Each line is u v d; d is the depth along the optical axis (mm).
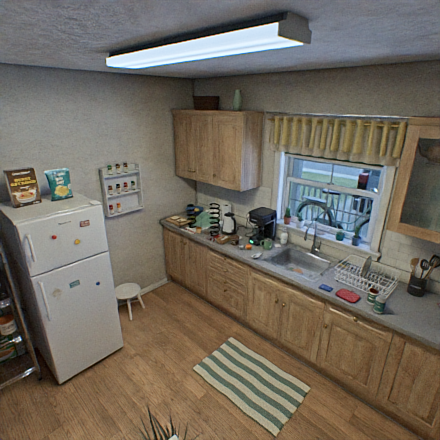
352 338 2268
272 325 2846
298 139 2700
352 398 2454
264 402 2413
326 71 2433
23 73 2337
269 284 2729
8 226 2191
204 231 3395
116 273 3443
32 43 1499
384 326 2062
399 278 2356
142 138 3235
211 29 1190
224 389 2519
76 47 1592
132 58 1552
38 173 2594
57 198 2442
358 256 2650
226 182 3117
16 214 2149
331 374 2583
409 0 859
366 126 2272
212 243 3105
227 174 3077
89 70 2673
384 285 2396
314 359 2589
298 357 2806
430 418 2015
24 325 2387
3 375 2652
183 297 3733
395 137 2140
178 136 3472
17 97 2349
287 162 3003
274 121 2825
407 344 1989
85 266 2408
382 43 1440
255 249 2982
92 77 2706
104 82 2793
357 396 2454
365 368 2259
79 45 1537
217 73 2909
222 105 3304
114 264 3393
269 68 2473
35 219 2068
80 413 2327
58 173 2400
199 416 2307
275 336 2856
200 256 3364
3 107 2302
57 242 2197
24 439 2153
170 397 2455
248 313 3044
